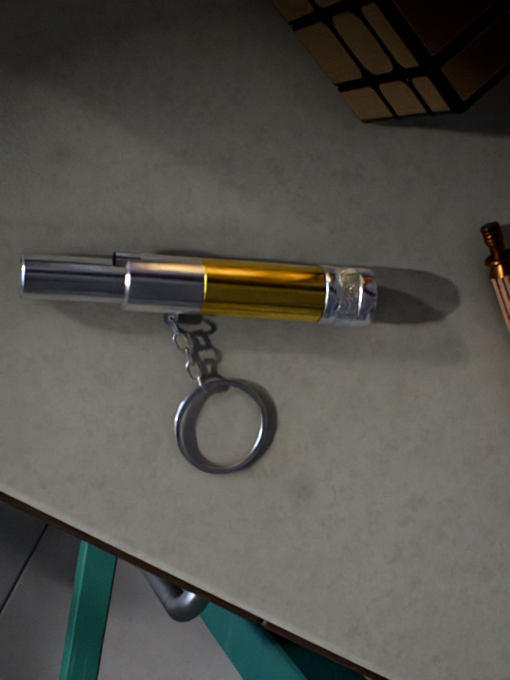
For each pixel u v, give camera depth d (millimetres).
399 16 228
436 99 241
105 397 291
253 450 304
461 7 231
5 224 272
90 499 297
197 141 280
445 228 304
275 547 315
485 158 302
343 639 329
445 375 316
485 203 305
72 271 268
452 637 339
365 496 319
